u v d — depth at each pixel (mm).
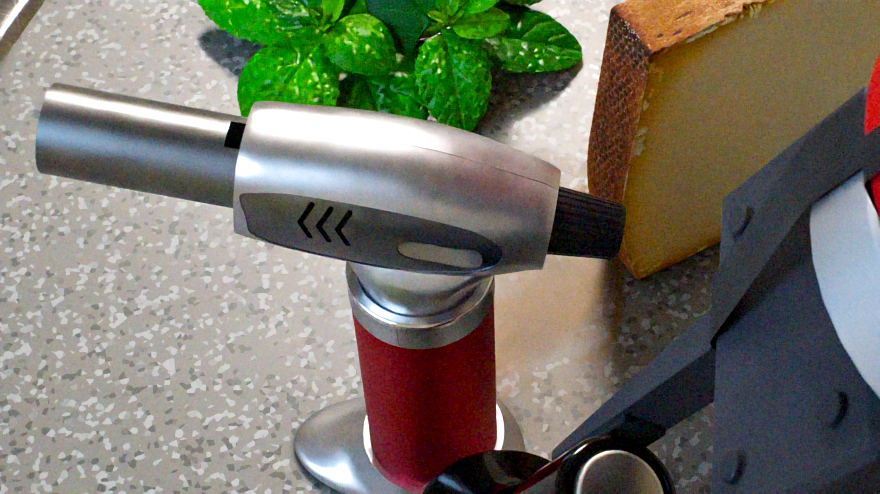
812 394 284
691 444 526
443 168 404
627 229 533
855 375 275
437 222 405
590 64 619
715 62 491
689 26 476
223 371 547
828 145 279
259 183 406
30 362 551
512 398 538
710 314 357
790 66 513
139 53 629
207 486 523
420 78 591
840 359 280
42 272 572
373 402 478
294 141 406
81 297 566
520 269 419
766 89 515
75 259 575
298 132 407
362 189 403
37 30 637
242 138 407
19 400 543
